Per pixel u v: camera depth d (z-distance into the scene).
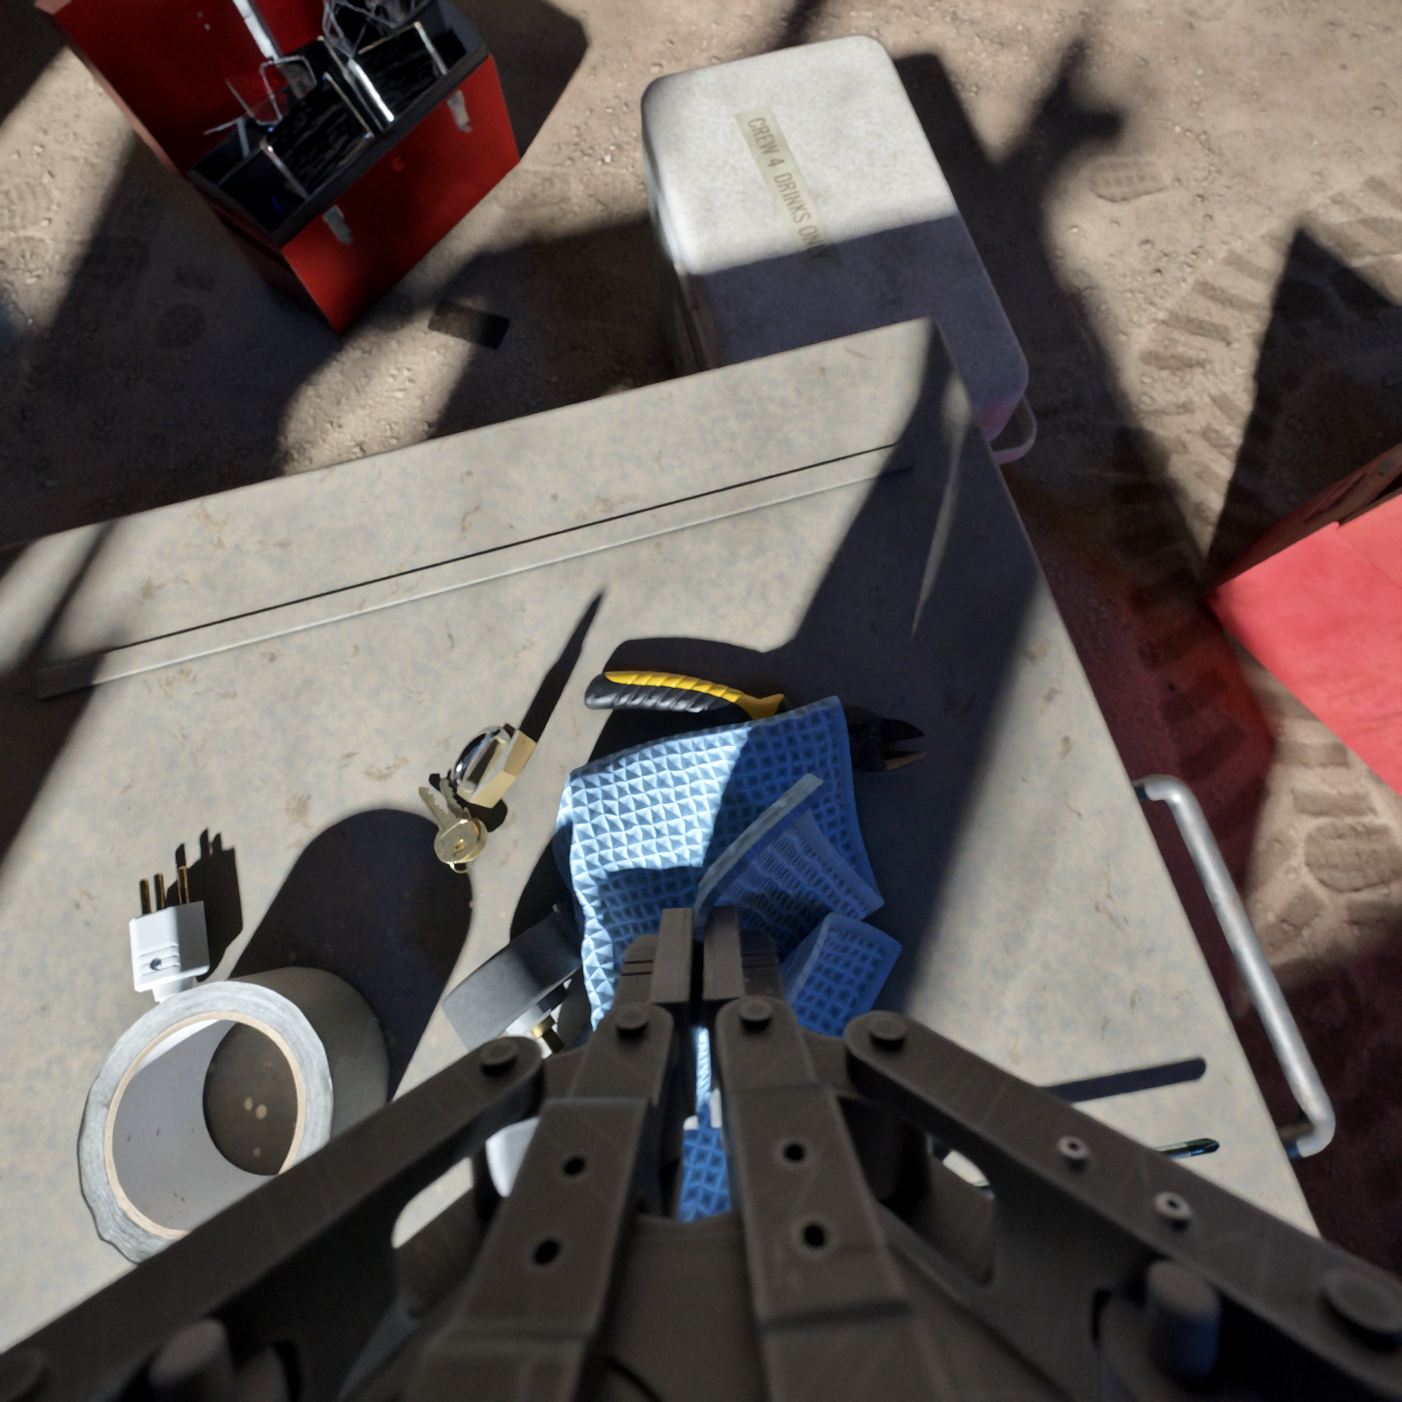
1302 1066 0.332
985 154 1.308
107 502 1.126
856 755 0.330
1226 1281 0.056
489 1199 0.087
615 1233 0.059
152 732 0.351
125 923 0.329
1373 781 1.024
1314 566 0.902
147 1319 0.059
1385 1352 0.050
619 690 0.338
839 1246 0.056
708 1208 0.268
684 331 0.946
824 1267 0.054
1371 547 0.796
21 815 0.341
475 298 1.225
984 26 1.387
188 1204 0.271
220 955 0.326
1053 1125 0.074
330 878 0.334
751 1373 0.053
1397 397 1.183
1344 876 0.992
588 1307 0.053
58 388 1.178
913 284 0.772
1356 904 0.983
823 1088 0.075
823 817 0.332
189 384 1.180
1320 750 1.035
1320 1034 0.942
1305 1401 0.052
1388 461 0.869
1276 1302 0.054
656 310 1.220
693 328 0.884
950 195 0.805
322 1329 0.067
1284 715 1.047
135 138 1.308
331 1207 0.069
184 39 1.008
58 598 0.368
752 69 0.848
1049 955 0.327
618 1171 0.065
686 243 0.797
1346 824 1.008
